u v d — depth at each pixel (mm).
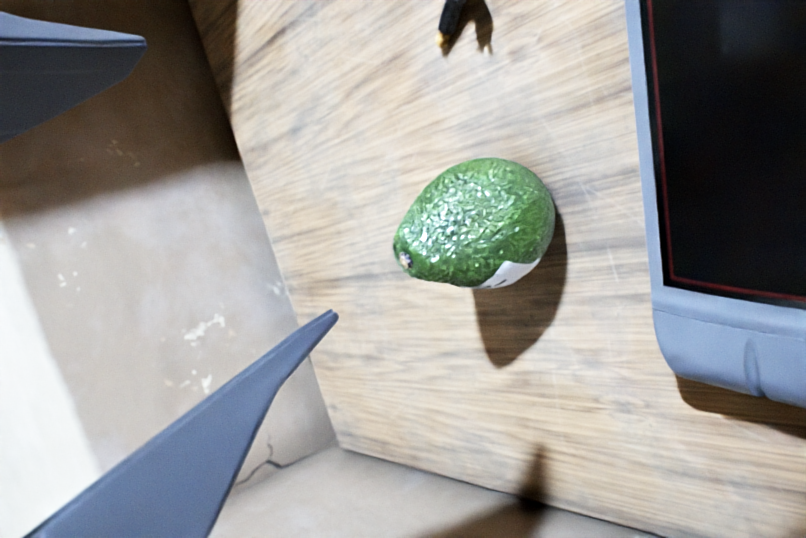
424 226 337
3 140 158
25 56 137
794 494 326
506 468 498
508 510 494
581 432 425
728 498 356
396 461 625
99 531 98
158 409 655
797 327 258
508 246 343
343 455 700
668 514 391
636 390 380
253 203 720
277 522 594
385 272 538
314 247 615
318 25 502
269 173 637
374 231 532
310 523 572
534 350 434
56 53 142
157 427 653
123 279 645
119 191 648
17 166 603
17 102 148
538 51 358
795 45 230
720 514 363
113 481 103
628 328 371
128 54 157
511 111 386
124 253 647
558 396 431
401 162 478
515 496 510
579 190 366
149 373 652
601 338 388
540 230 350
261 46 575
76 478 613
